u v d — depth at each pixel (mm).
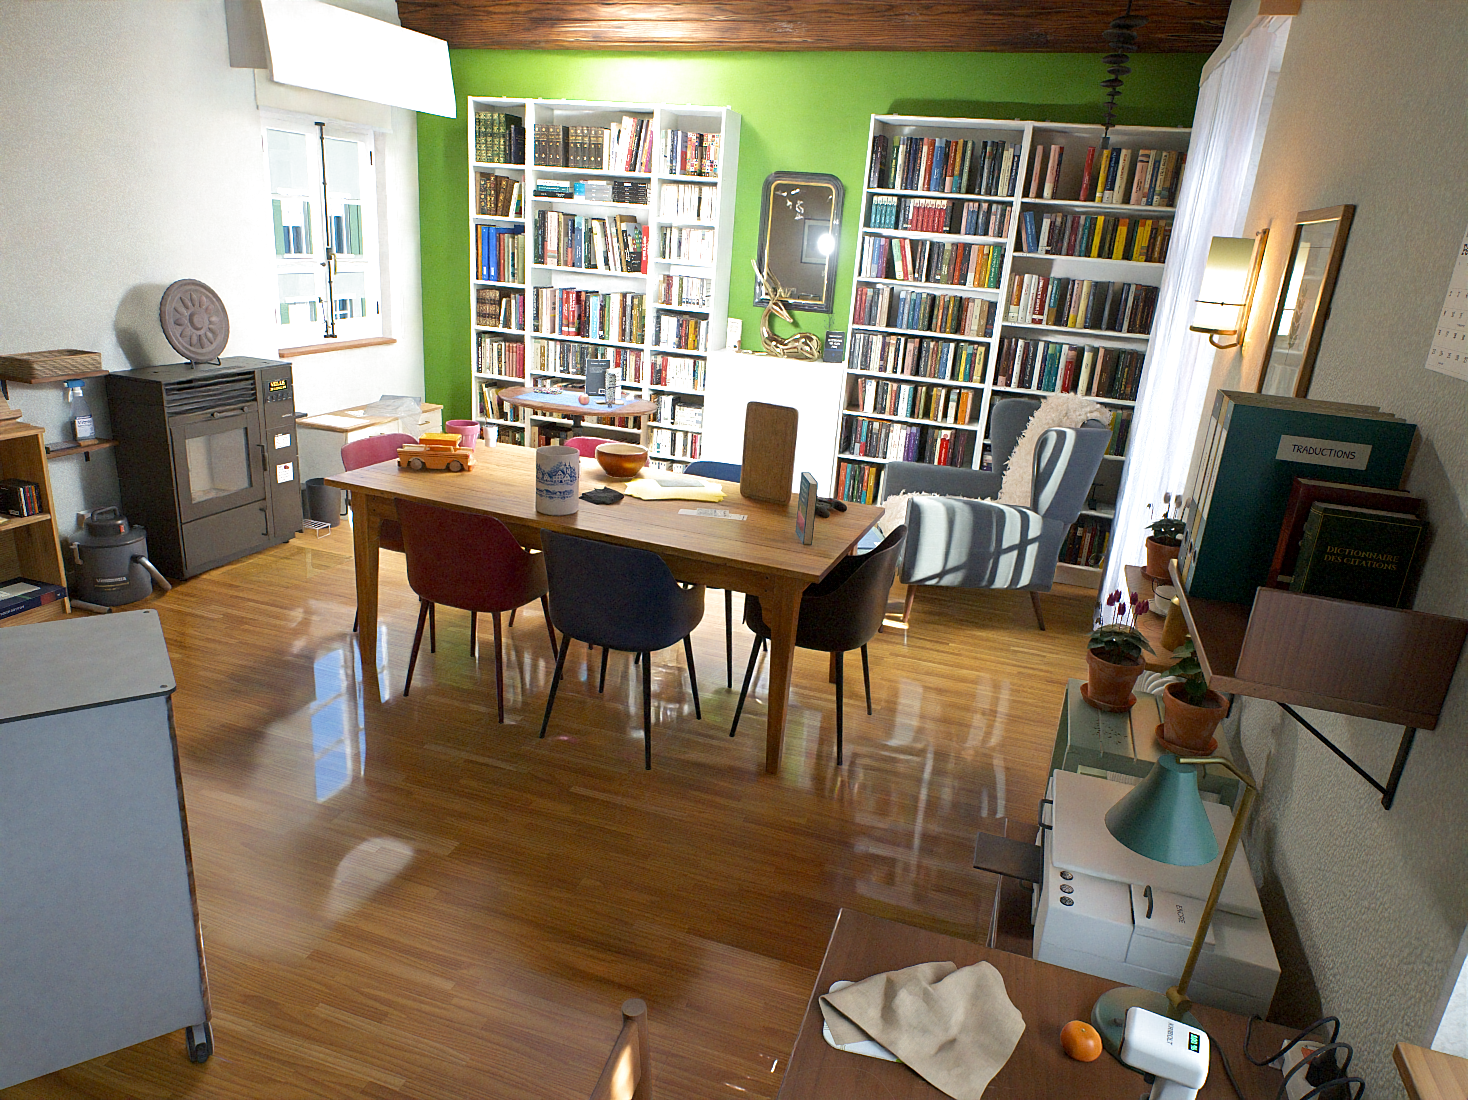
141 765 1826
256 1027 2159
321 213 5564
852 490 5684
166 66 4414
